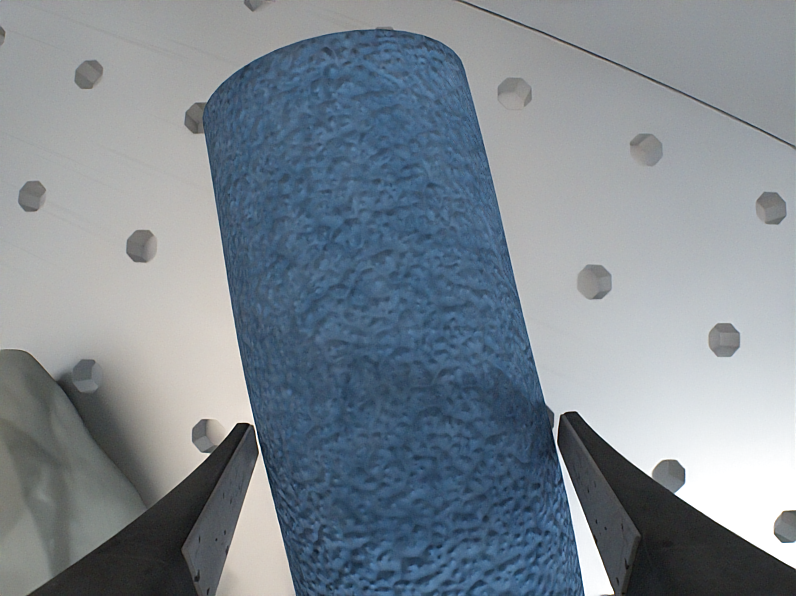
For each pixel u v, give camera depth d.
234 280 0.124
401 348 0.105
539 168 0.174
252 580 0.171
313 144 0.109
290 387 0.111
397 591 0.103
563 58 0.175
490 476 0.106
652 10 0.142
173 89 0.180
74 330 0.178
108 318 0.177
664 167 0.172
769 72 0.143
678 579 0.073
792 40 0.128
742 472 0.166
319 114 0.109
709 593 0.069
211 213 0.178
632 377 0.169
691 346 0.169
